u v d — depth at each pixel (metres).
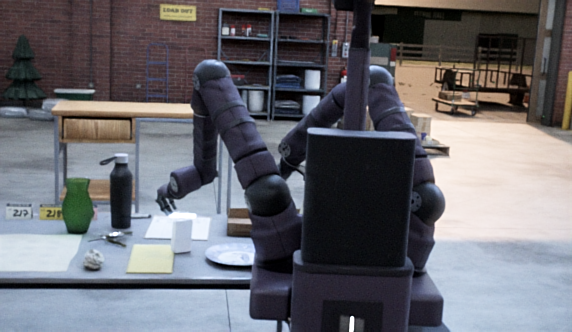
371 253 1.504
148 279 2.091
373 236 1.497
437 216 1.723
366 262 1.507
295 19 12.214
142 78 12.084
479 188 7.274
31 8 11.638
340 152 1.461
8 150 8.053
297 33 12.266
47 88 11.924
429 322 1.617
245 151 1.728
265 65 12.307
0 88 11.823
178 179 2.019
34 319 3.534
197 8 11.972
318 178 1.471
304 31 12.276
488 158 9.205
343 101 1.926
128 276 2.091
